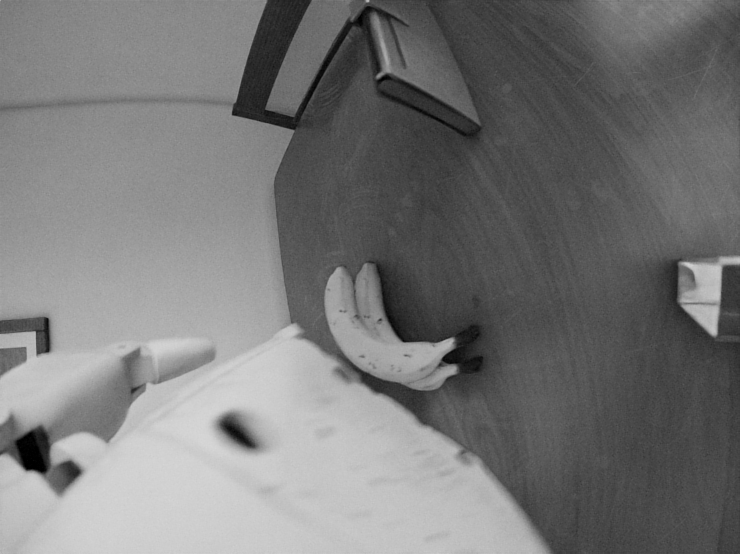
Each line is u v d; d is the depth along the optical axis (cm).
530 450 14.5
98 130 41.0
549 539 11.3
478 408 18.7
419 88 12.3
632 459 8.2
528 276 15.1
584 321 12.0
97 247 39.1
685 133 5.5
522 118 13.7
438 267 21.8
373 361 20.5
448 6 15.7
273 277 63.4
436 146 20.5
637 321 9.2
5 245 22.7
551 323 13.9
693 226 6.2
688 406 6.1
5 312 21.2
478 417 18.7
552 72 10.9
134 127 48.2
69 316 32.0
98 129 41.0
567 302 13.0
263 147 71.8
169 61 43.4
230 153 64.9
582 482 10.6
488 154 16.5
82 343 32.8
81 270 35.7
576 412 12.0
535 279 14.7
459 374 20.4
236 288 57.3
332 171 36.9
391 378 20.0
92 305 36.1
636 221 9.0
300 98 75.9
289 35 35.7
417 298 24.2
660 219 7.8
